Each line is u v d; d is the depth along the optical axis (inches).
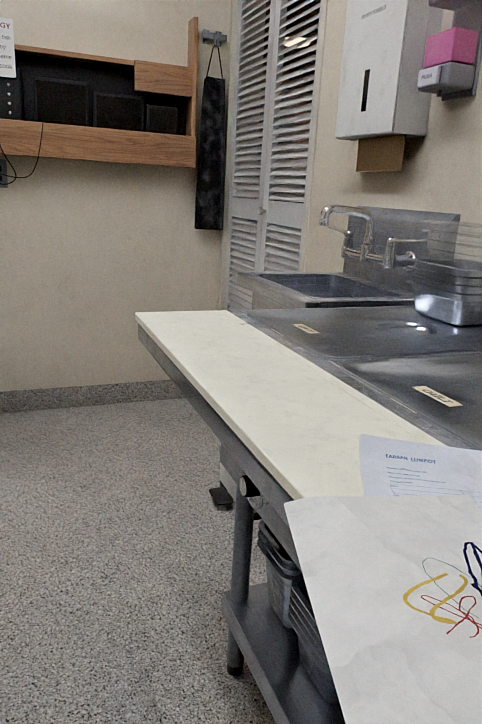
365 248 59.07
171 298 113.13
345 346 35.11
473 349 35.50
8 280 101.11
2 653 53.22
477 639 11.92
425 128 55.93
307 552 15.11
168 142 100.08
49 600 60.26
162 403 116.51
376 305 51.87
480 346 36.23
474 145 50.49
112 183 102.87
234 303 111.71
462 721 10.28
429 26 53.01
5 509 76.25
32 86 93.72
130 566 66.35
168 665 52.97
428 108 55.42
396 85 53.60
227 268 112.77
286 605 45.85
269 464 19.58
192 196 108.86
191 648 55.07
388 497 17.40
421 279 43.80
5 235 98.85
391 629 12.29
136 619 58.33
